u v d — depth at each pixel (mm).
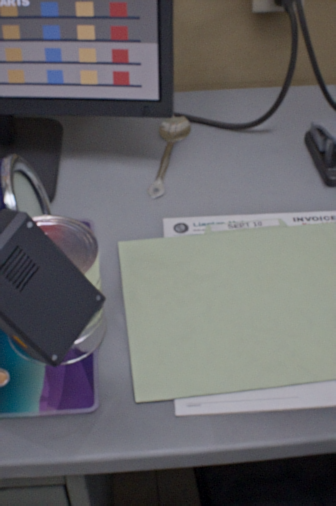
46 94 939
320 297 869
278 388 785
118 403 781
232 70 1179
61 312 628
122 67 910
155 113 944
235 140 1086
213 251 923
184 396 778
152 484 1543
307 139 1061
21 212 599
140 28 878
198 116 1128
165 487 1537
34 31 890
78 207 992
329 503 974
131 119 1125
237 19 1122
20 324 605
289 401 774
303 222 959
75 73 919
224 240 936
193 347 822
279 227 953
